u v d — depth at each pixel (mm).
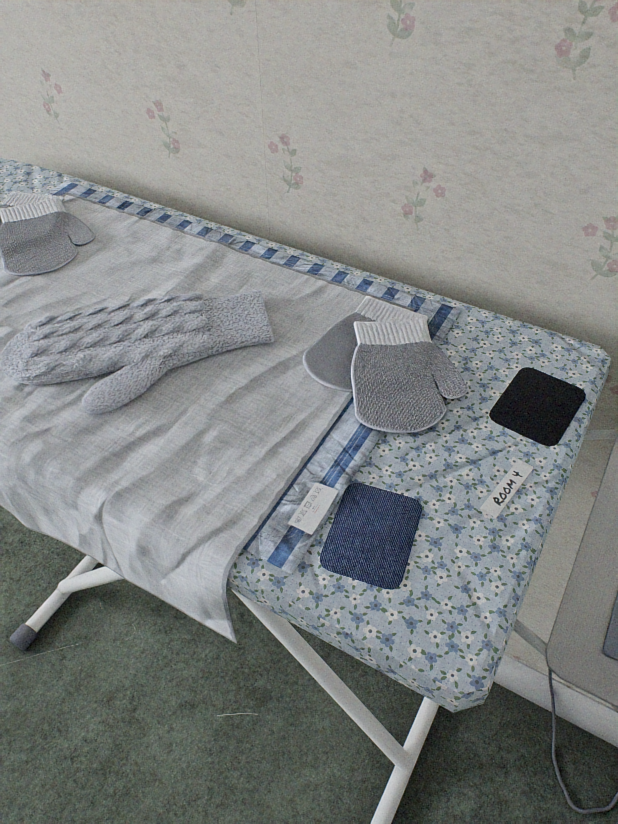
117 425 563
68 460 537
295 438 551
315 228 787
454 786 1175
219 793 1172
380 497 511
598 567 495
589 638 458
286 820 1143
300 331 643
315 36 632
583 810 1141
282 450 542
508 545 483
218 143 777
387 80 624
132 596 1427
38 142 943
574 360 614
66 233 755
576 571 493
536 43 542
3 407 579
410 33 586
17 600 1425
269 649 1344
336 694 1086
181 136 800
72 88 840
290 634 1039
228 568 473
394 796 1136
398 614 448
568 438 551
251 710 1265
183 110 772
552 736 1229
